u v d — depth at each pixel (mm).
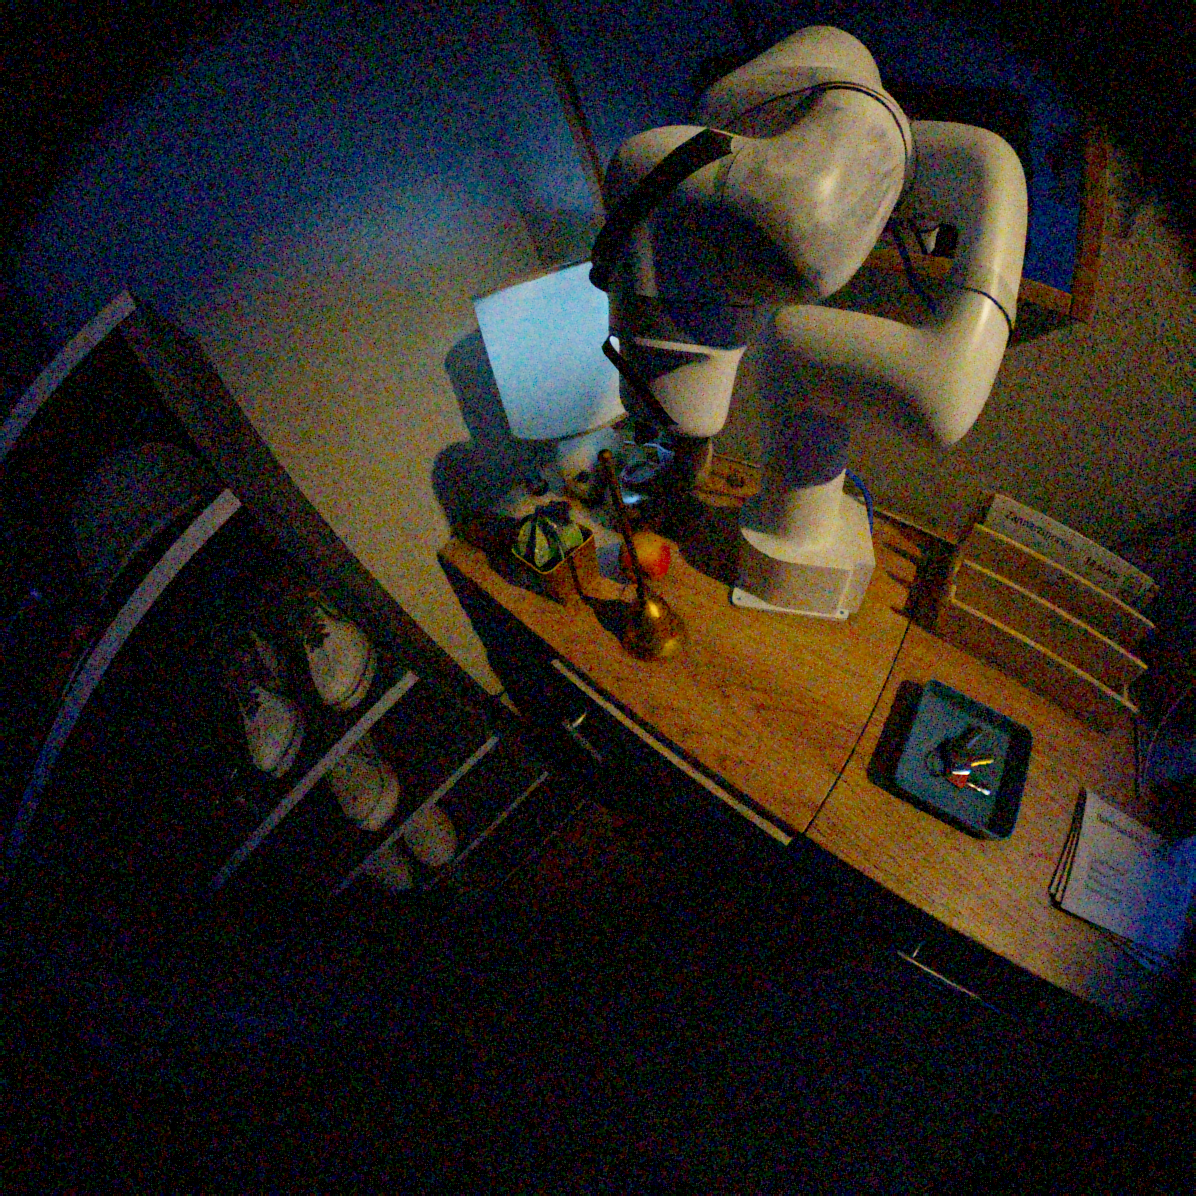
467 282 483
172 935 135
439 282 454
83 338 66
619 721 385
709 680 356
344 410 457
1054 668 195
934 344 136
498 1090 494
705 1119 371
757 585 381
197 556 357
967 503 339
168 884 230
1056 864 128
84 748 216
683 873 858
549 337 366
